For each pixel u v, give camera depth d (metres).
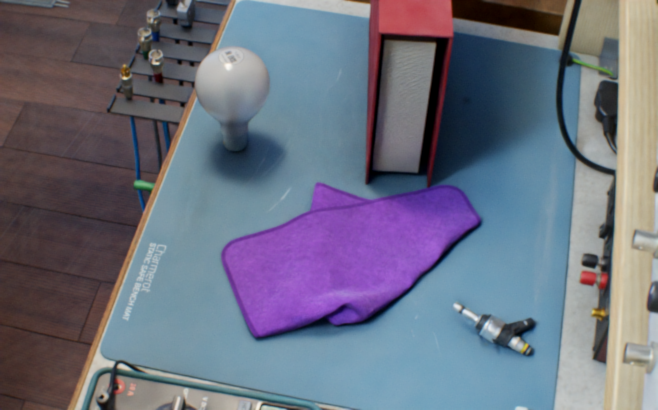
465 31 1.141
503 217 0.978
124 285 0.921
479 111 1.063
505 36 1.138
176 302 0.912
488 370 0.876
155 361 0.874
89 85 2.117
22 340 1.739
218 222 0.967
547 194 0.997
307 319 0.885
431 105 0.993
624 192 0.534
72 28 2.225
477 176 1.009
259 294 0.913
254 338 0.891
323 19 1.144
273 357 0.880
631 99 0.575
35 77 2.130
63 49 2.183
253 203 0.982
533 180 1.007
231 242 0.950
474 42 1.127
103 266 1.839
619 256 0.515
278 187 0.995
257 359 0.878
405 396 0.859
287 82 1.082
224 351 0.882
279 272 0.926
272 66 1.096
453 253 0.951
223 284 0.925
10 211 1.910
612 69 1.109
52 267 1.834
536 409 0.853
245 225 0.966
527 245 0.958
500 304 0.918
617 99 1.056
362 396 0.859
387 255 0.940
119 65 2.154
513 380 0.870
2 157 1.992
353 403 0.855
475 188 0.999
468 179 1.006
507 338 0.879
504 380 0.870
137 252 0.944
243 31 1.129
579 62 1.108
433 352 0.886
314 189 0.985
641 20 0.618
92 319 1.769
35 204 1.922
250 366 0.874
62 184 1.953
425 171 1.011
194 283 0.925
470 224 0.962
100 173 1.971
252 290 0.918
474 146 1.033
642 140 0.556
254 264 0.936
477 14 1.194
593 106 1.075
